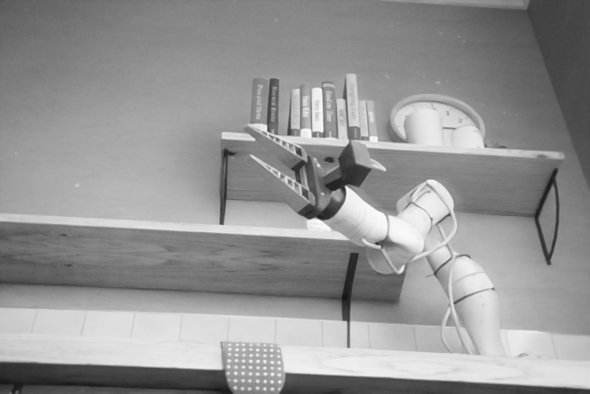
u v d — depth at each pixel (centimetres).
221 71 244.8
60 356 100.4
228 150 196.5
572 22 240.5
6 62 239.1
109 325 177.9
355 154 138.0
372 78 248.4
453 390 104.0
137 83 237.5
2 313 178.0
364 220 145.6
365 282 184.5
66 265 180.3
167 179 211.4
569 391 103.9
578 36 235.4
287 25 264.3
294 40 258.8
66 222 171.5
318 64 251.1
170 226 173.1
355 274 182.6
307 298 188.3
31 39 247.7
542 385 103.2
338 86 244.3
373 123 205.3
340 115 206.4
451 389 103.8
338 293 187.3
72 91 232.6
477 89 248.7
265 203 208.3
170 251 177.2
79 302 182.6
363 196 207.4
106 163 213.7
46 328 176.2
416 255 152.2
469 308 168.8
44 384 102.9
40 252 177.3
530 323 188.7
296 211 136.3
